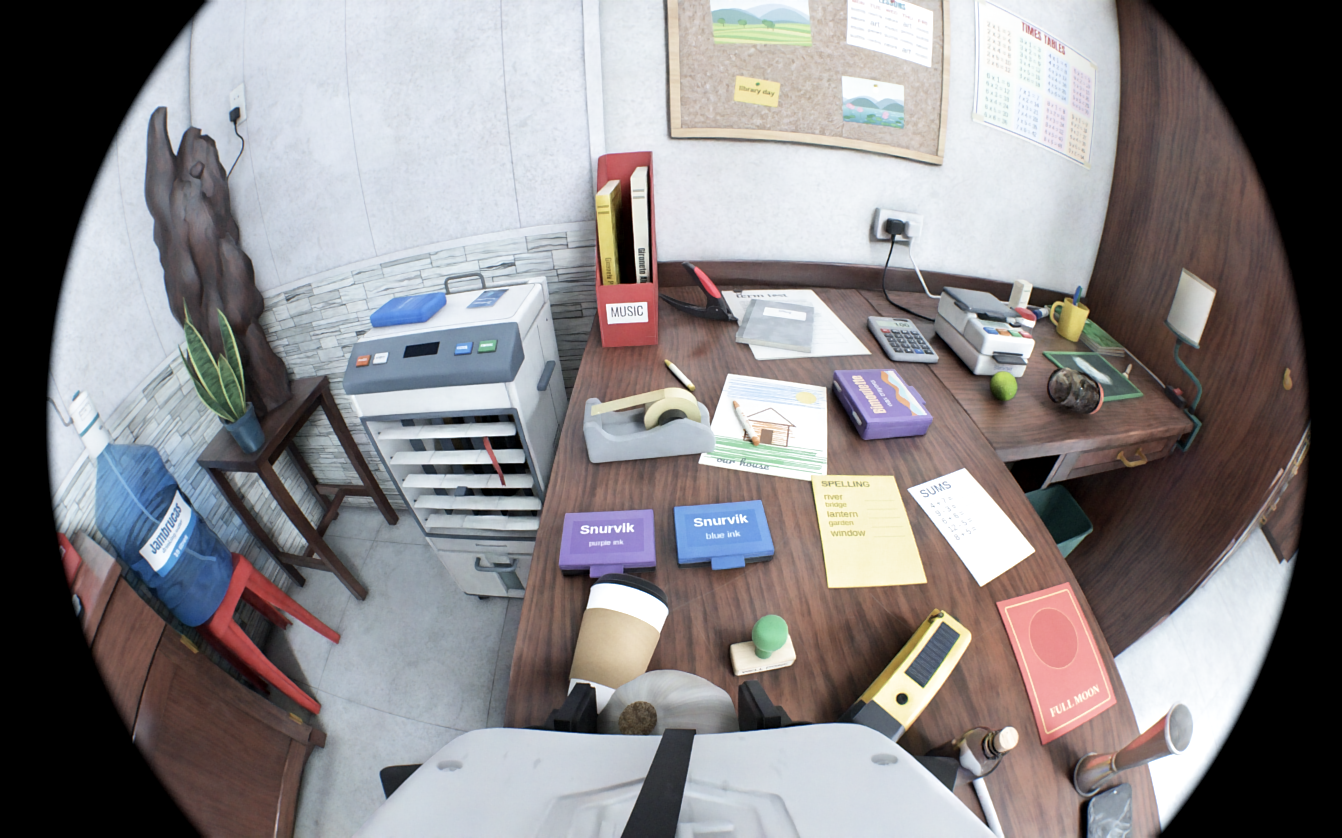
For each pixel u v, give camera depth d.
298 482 1.213
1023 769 0.196
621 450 0.504
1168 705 0.512
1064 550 0.903
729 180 0.829
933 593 0.354
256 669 0.597
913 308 0.888
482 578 1.012
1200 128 0.275
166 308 0.564
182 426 0.662
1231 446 0.410
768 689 0.300
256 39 0.381
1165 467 0.660
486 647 1.021
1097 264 0.871
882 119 0.719
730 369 0.674
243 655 0.569
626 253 0.878
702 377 0.657
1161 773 0.344
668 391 0.500
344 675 0.871
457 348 0.660
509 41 0.597
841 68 0.655
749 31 0.614
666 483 0.487
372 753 0.709
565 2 0.557
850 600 0.360
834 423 0.564
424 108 0.658
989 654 0.292
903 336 0.737
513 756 0.065
